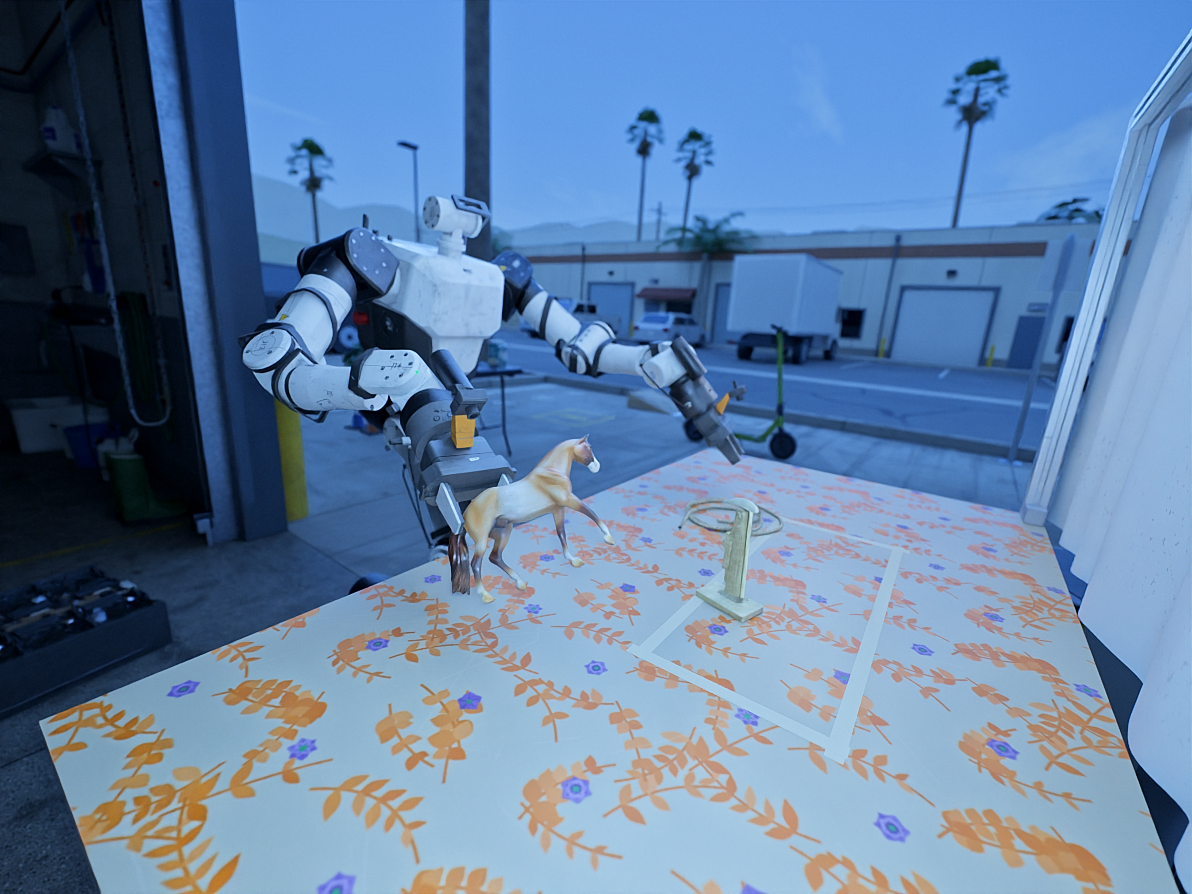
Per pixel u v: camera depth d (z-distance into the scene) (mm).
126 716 473
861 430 6031
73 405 3749
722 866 373
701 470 1377
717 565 841
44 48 3266
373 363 711
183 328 2177
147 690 506
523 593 723
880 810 425
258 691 513
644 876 364
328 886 345
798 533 992
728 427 1097
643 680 562
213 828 378
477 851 374
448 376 722
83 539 2427
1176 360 629
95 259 3052
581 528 956
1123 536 675
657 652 611
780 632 666
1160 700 474
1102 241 1002
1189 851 378
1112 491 819
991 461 5079
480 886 351
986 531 1059
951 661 626
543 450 4502
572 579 769
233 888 341
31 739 1342
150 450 3344
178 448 2951
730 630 664
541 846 380
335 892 342
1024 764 479
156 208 2492
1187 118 890
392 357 708
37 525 2540
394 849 372
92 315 3694
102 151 2874
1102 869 386
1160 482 626
